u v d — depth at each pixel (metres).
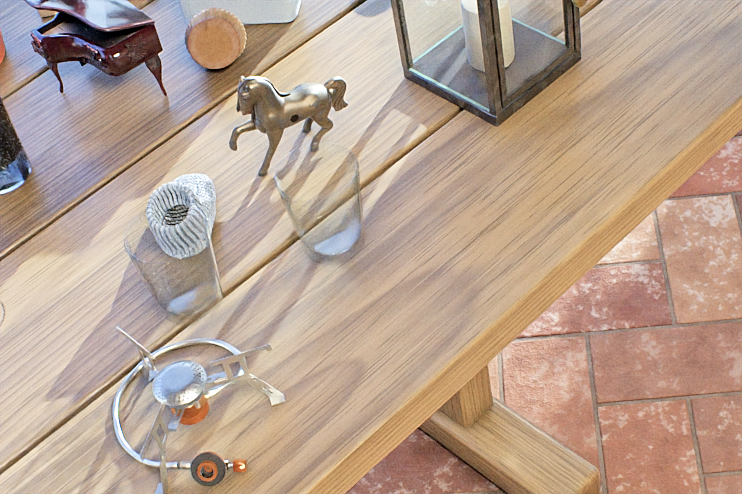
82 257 1.207
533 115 1.246
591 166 1.185
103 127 1.337
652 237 2.129
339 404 1.043
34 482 1.034
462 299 1.099
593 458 1.853
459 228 1.157
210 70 1.375
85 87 1.390
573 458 1.776
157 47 1.320
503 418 1.841
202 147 1.289
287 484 0.997
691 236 2.116
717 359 1.937
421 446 1.915
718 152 2.241
